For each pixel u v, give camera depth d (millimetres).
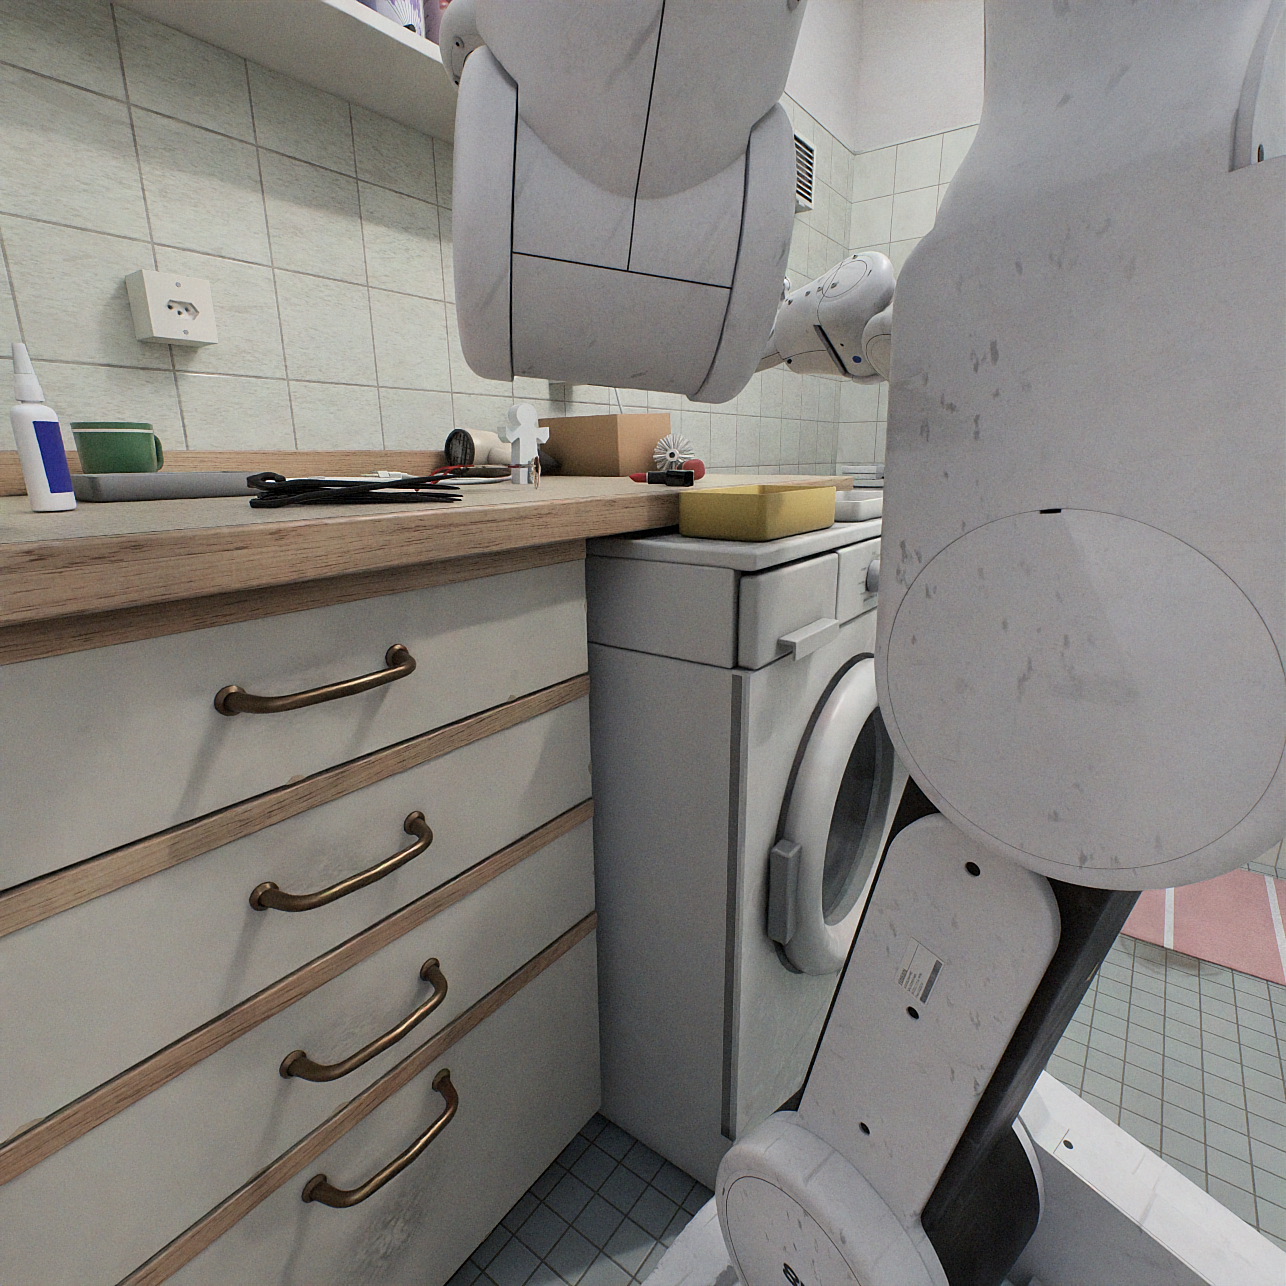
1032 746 270
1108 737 249
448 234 1219
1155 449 224
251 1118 527
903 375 284
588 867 825
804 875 825
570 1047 849
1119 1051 1140
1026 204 240
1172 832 238
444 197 1202
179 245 905
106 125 829
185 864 463
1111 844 254
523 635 684
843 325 634
